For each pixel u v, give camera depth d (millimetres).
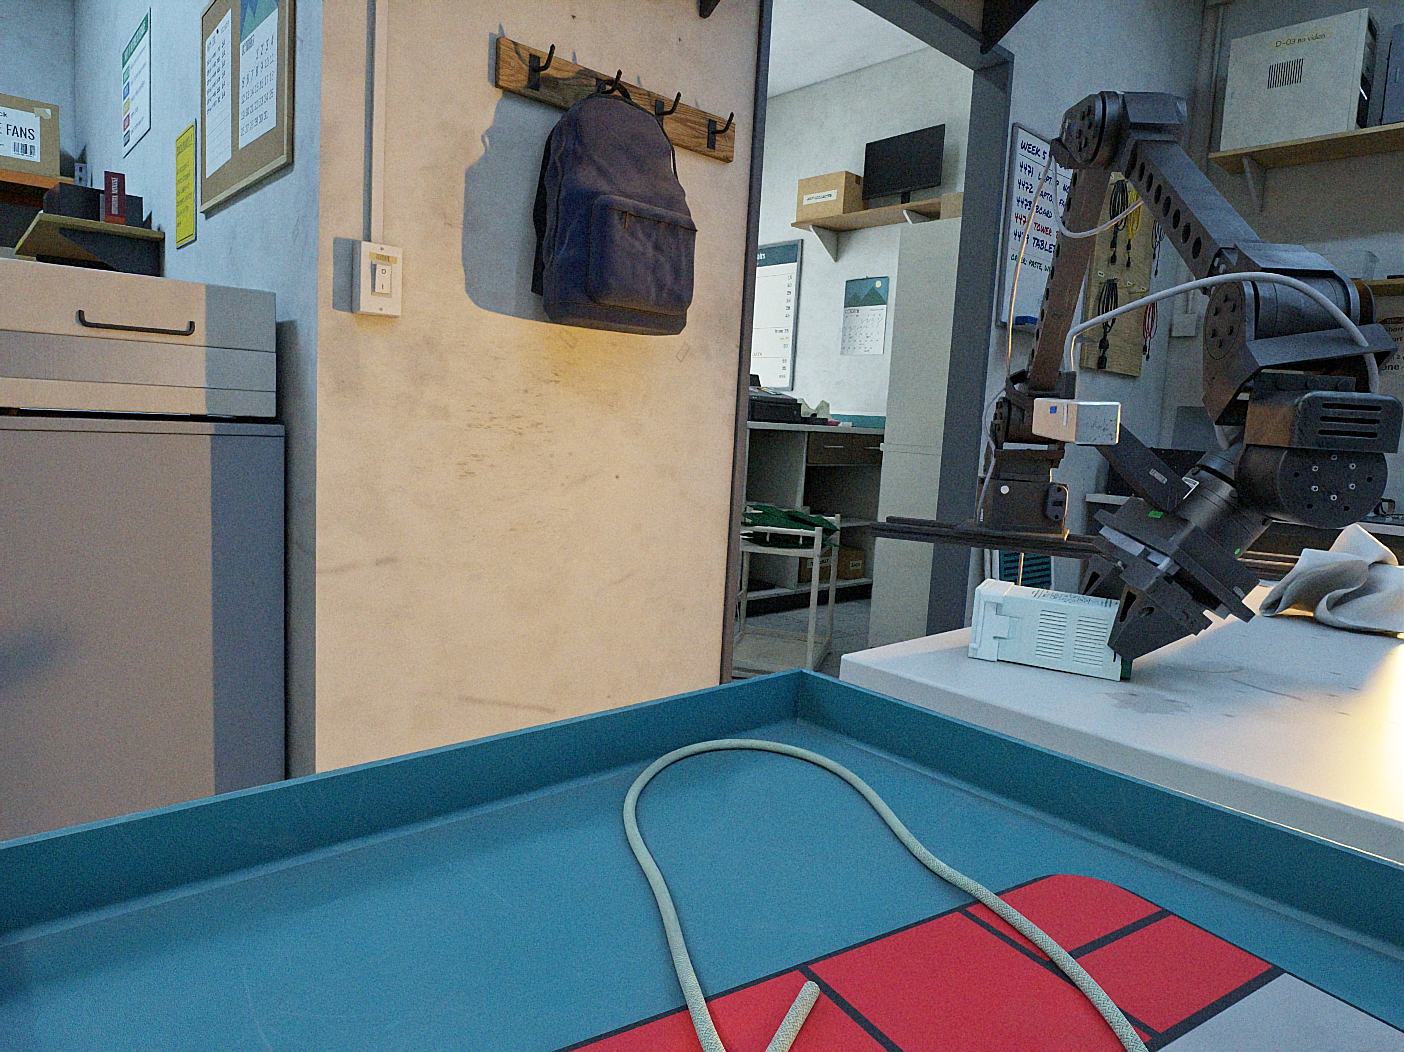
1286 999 258
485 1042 229
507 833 344
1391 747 453
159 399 1384
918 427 3024
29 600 1297
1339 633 738
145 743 1424
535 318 1666
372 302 1424
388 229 1460
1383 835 364
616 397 1815
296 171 1460
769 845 347
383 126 1422
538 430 1701
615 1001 249
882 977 260
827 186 4750
